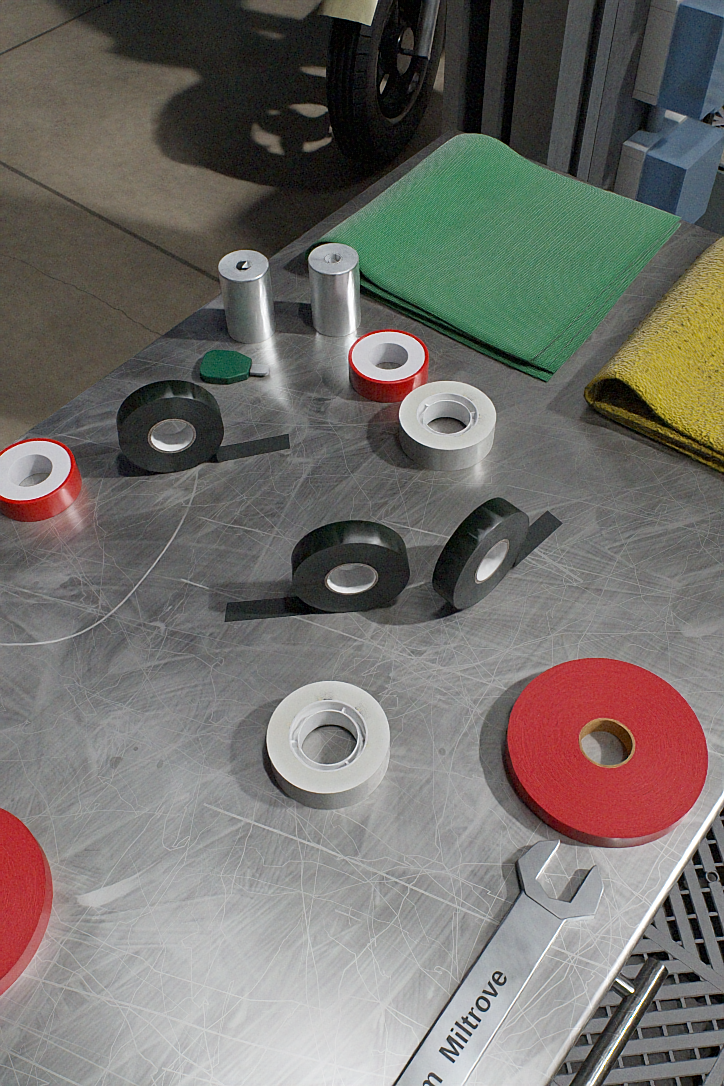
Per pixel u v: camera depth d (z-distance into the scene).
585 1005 0.400
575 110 1.039
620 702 0.471
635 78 1.115
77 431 0.605
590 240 0.700
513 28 0.987
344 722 0.471
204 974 0.410
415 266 0.685
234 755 0.471
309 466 0.583
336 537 0.476
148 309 1.797
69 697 0.492
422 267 0.685
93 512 0.565
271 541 0.549
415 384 0.610
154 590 0.531
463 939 0.417
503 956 0.407
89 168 2.086
